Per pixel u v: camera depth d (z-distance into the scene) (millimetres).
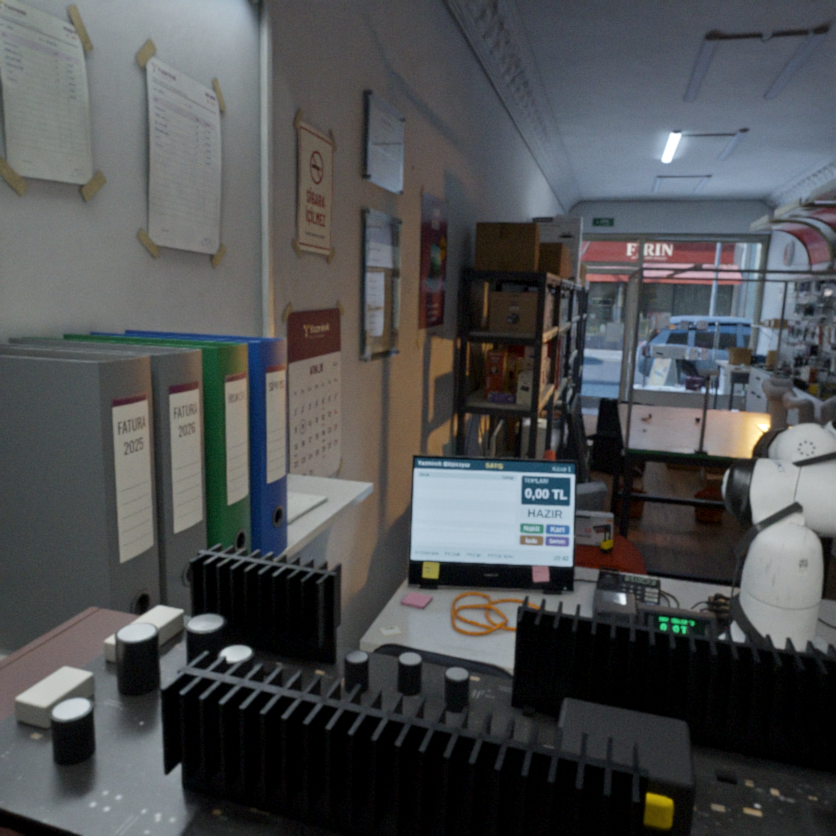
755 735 232
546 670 251
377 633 1906
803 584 991
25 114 866
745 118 5116
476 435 4155
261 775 188
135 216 1083
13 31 838
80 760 220
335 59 1765
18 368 647
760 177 7518
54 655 297
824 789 218
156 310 1152
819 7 3151
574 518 2195
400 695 195
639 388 9707
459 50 3012
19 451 663
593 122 5386
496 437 3549
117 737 233
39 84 883
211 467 837
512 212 4844
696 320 12891
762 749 232
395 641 1866
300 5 1558
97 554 659
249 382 924
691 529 5067
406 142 2389
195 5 1187
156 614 302
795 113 4933
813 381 6306
